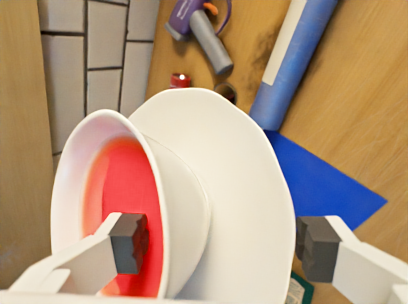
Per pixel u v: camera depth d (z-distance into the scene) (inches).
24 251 22.14
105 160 5.21
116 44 19.05
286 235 3.78
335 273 3.14
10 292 2.13
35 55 14.41
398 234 14.09
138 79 22.82
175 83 18.99
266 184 4.19
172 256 3.08
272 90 13.91
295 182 16.94
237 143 4.71
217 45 16.40
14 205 18.76
